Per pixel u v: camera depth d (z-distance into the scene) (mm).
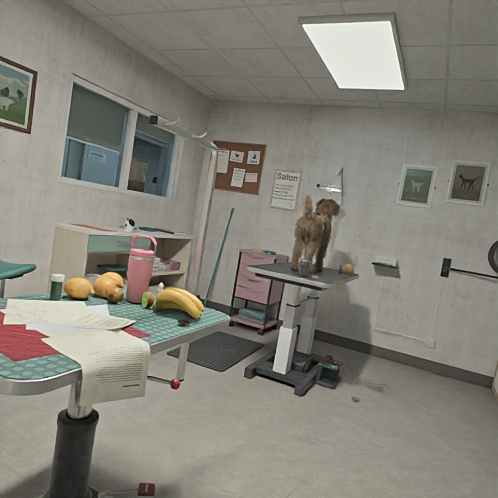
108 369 956
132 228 3703
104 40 3435
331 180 4453
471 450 2559
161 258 4613
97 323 1196
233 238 4937
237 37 3155
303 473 2024
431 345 4024
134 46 3701
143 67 3897
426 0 2278
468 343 3920
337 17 2582
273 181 4726
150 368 2985
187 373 3008
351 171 4366
